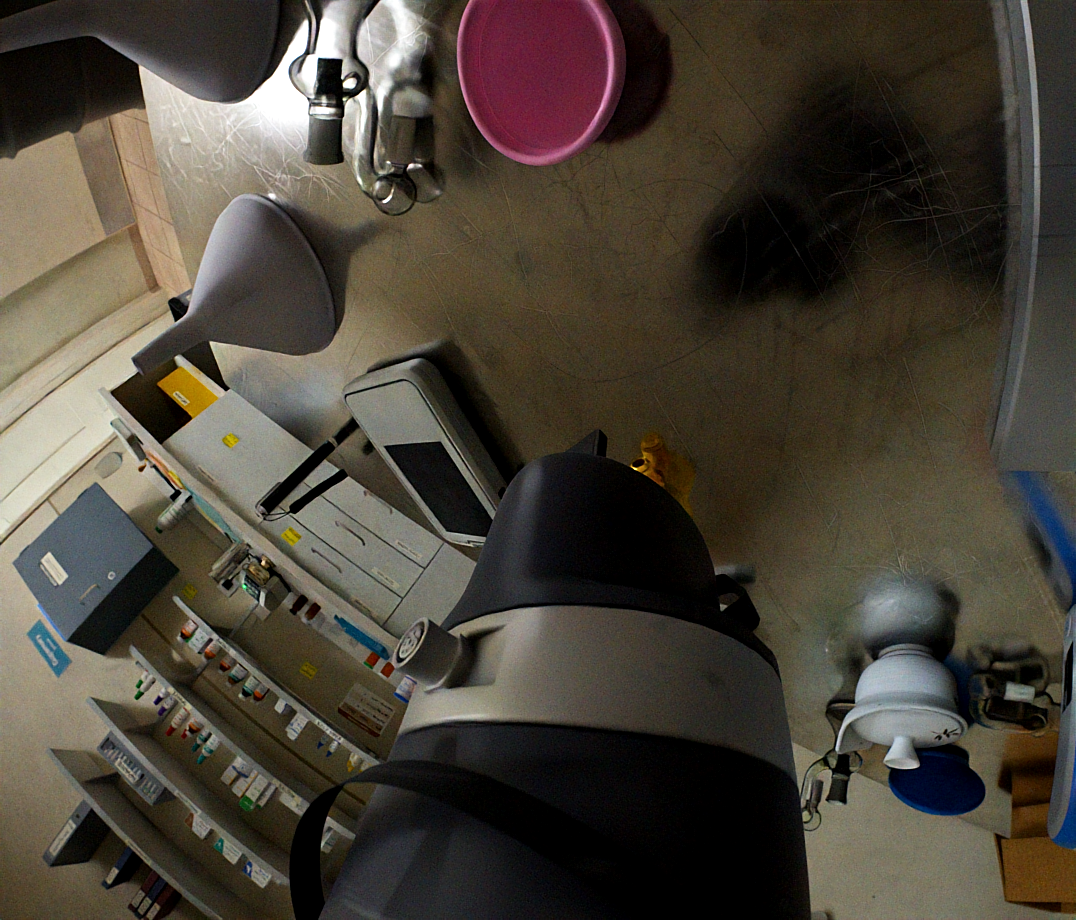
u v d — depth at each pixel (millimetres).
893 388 174
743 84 127
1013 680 242
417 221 234
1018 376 129
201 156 266
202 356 1939
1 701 1057
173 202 323
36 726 1084
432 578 1545
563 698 55
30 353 1816
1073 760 121
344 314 320
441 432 318
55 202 1513
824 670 347
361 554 1514
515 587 75
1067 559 168
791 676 378
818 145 129
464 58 129
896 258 141
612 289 212
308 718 1353
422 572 1554
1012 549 186
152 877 895
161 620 1532
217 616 1633
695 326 205
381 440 369
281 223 271
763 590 313
